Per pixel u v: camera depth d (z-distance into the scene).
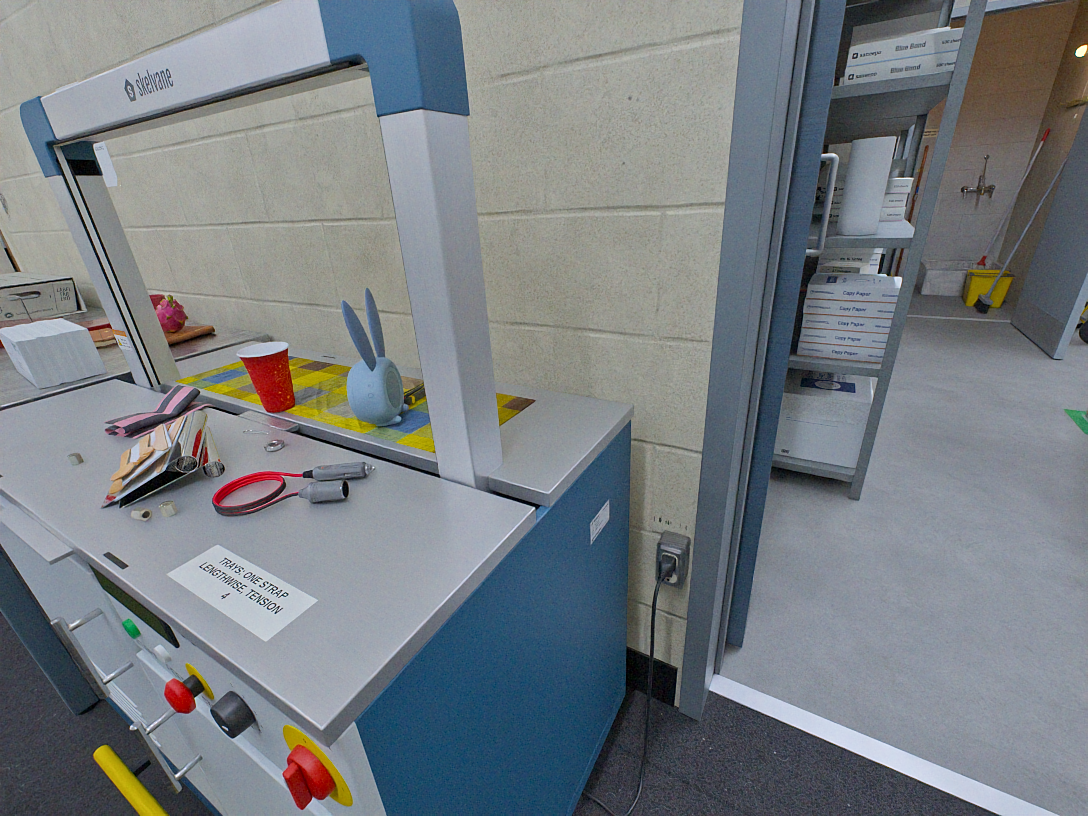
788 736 1.068
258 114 1.093
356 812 0.397
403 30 0.411
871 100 1.497
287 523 0.549
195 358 1.193
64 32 1.356
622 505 0.829
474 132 0.843
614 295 0.827
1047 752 1.010
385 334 1.161
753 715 1.114
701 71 0.643
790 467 1.910
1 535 0.894
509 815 0.631
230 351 1.235
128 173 1.471
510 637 0.550
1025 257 4.084
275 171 1.137
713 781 0.996
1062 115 3.876
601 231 0.796
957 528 1.651
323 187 1.078
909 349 3.319
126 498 0.612
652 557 1.007
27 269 2.241
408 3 0.400
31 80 1.553
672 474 0.905
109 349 1.324
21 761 1.112
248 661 0.384
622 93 0.702
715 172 0.680
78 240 0.906
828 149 3.890
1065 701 1.103
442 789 0.478
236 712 0.438
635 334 0.835
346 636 0.401
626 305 0.823
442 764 0.470
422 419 0.785
